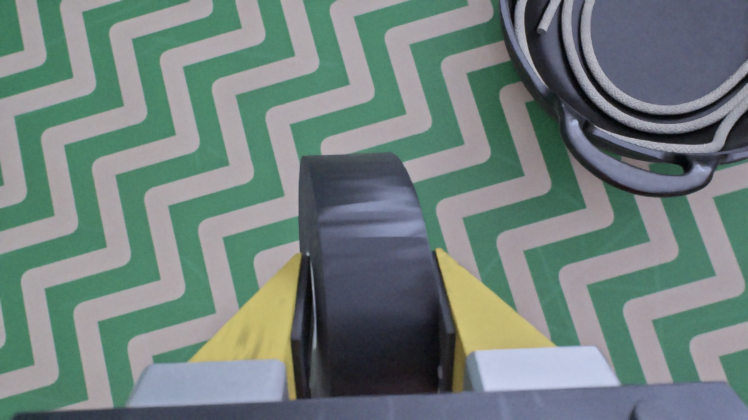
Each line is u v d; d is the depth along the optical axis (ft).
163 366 0.307
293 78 1.529
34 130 1.554
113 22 1.588
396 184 0.437
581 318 1.388
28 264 1.497
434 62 1.511
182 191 1.501
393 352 0.389
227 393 0.288
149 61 1.563
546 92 1.184
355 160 0.469
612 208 1.423
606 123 1.409
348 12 1.548
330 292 0.381
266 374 0.301
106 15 1.593
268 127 1.513
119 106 1.549
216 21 1.569
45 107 1.562
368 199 0.420
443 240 1.438
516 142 1.464
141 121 1.538
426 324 0.393
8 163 1.544
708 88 1.429
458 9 1.529
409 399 0.251
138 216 1.498
